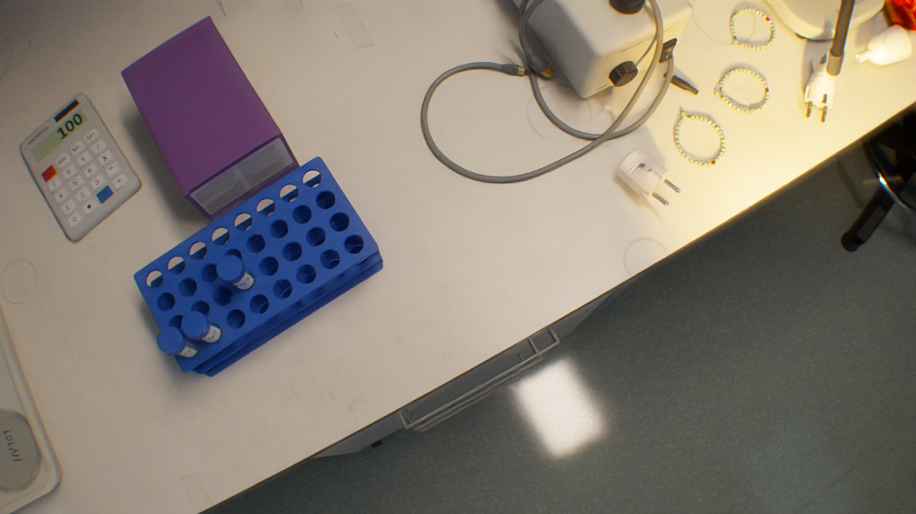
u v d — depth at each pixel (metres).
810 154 0.752
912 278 1.642
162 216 0.729
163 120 0.650
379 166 0.743
